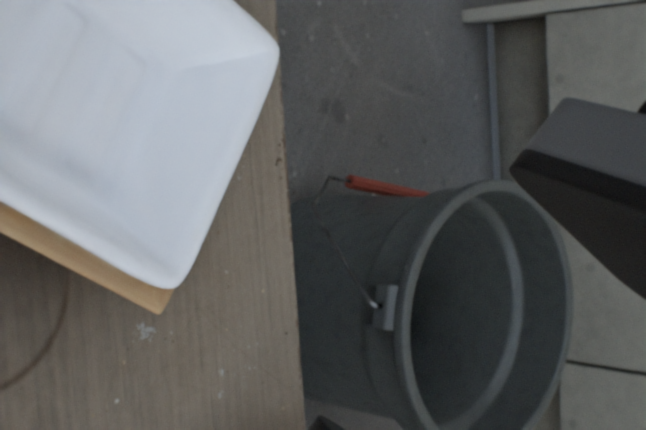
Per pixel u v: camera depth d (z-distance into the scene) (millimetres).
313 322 1232
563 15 1488
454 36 1608
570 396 1564
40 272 323
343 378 1228
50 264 326
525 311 1359
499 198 1267
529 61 1616
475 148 1656
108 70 310
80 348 334
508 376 1343
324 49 1421
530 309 1354
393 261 1145
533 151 78
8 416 318
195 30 313
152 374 354
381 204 1270
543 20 1588
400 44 1525
